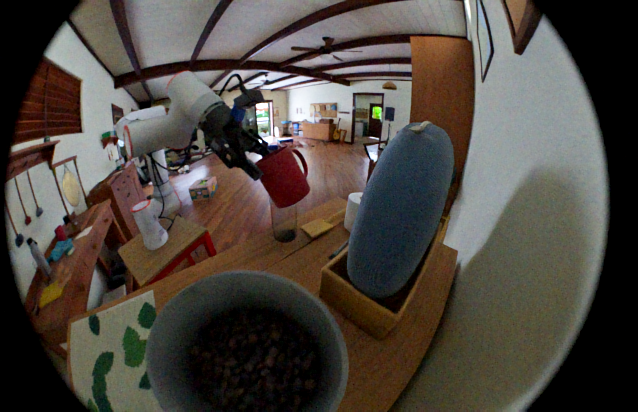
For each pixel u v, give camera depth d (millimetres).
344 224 550
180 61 2203
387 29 1591
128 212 1354
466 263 325
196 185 2489
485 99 468
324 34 2096
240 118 295
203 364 130
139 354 140
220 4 871
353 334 258
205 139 6550
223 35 1747
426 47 1091
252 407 90
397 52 2385
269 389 115
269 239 513
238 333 181
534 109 73
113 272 806
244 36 1958
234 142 288
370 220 193
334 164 4141
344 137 6808
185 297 164
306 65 4089
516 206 143
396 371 176
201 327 171
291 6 1239
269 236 525
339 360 113
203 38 1488
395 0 767
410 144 183
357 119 10048
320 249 476
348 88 6049
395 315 200
